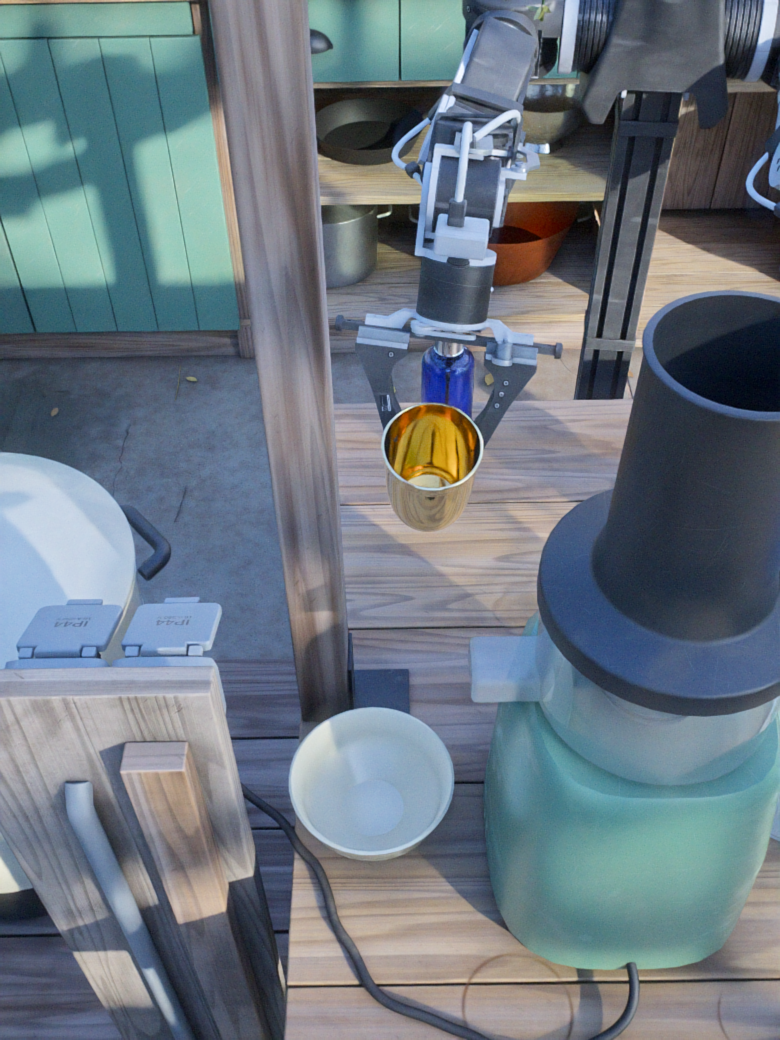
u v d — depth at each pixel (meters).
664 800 0.581
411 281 2.616
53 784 0.689
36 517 1.030
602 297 1.306
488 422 0.849
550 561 0.567
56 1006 1.123
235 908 0.832
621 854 0.603
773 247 2.845
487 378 2.535
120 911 0.787
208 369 2.579
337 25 2.001
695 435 0.439
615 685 0.524
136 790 0.652
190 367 2.585
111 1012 1.001
